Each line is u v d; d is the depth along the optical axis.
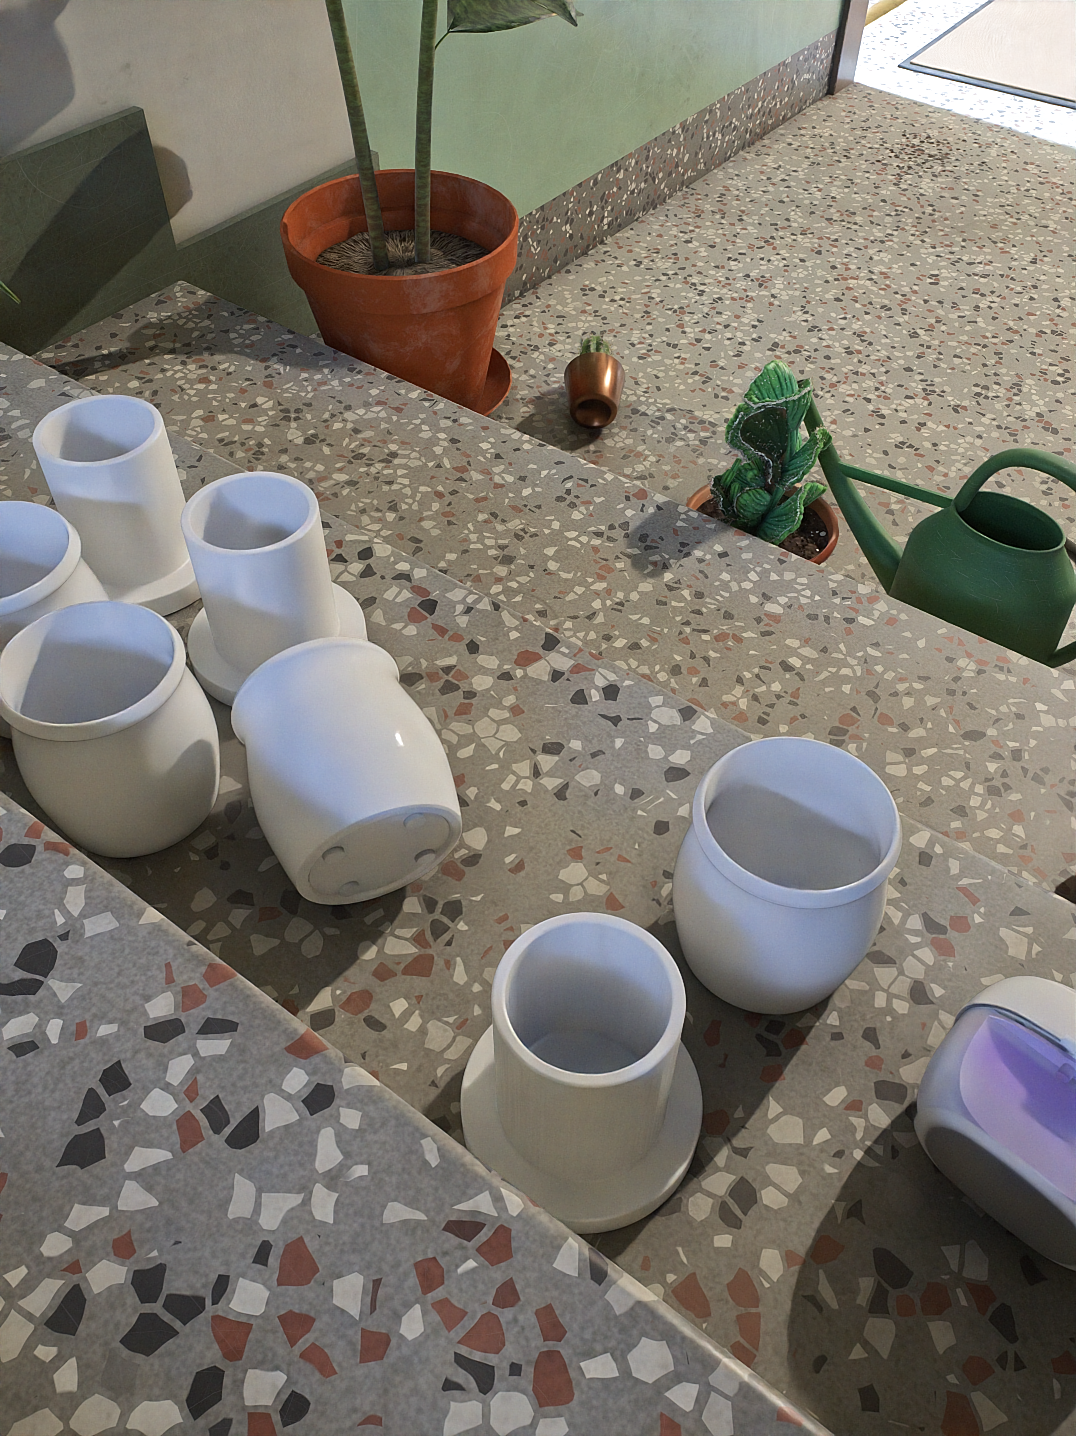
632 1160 0.460
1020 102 2.298
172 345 1.162
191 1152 0.343
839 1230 0.465
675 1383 0.304
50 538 0.619
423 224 1.219
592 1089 0.399
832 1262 0.457
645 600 0.918
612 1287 0.319
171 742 0.540
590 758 0.627
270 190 1.310
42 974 0.381
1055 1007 0.456
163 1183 0.337
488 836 0.592
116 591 0.689
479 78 1.500
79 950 0.387
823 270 1.848
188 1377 0.304
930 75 2.390
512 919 0.559
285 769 0.514
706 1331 0.440
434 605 0.706
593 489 1.012
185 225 1.240
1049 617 0.973
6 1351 0.308
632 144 1.848
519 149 1.628
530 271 1.780
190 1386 0.302
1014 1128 0.435
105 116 1.113
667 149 1.937
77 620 0.560
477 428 1.072
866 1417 0.422
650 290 1.803
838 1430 0.419
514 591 0.923
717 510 1.081
